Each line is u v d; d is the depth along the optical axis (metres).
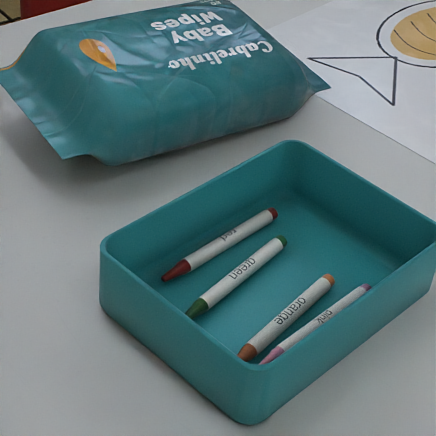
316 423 0.489
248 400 0.467
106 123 0.590
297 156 0.604
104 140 0.591
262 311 0.542
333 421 0.491
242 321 0.535
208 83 0.627
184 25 0.669
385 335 0.540
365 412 0.497
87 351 0.512
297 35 0.792
